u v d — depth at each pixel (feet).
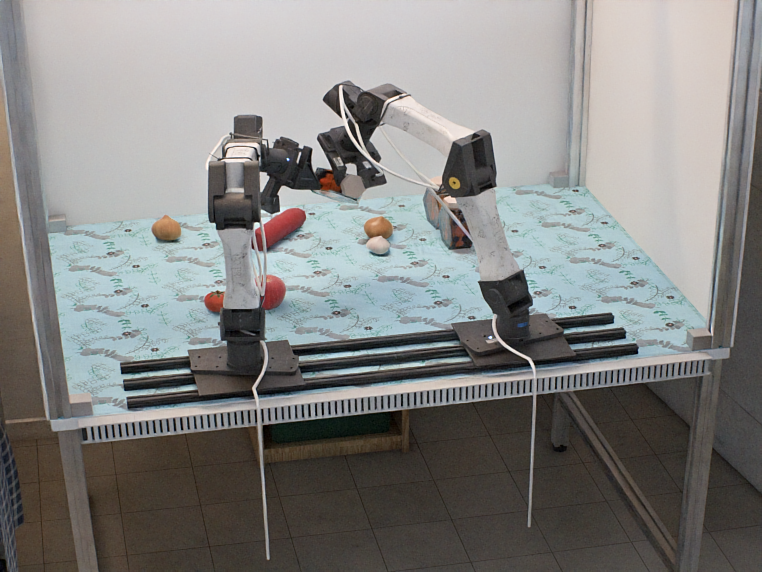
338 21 12.619
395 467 14.707
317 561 13.400
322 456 14.875
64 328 11.373
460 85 13.094
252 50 12.593
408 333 11.123
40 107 12.465
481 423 15.393
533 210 13.176
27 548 13.577
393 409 10.588
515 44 13.014
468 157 10.455
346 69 12.829
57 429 10.270
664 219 11.940
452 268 12.200
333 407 10.491
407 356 10.861
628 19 12.118
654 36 11.653
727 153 10.326
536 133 13.443
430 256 12.396
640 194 12.365
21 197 9.455
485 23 12.874
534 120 13.381
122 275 12.146
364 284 11.966
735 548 13.478
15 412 15.060
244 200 10.018
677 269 11.811
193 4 12.314
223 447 15.043
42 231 9.588
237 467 14.728
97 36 12.282
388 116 10.743
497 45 12.987
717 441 14.787
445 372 10.701
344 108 10.894
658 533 12.529
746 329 13.926
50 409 10.188
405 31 12.771
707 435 11.405
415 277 12.065
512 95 13.230
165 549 13.565
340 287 11.925
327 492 14.344
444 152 10.567
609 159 12.950
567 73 13.232
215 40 12.491
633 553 13.444
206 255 12.453
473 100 13.182
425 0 12.678
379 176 11.145
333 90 11.020
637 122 12.227
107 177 12.864
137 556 13.474
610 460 13.552
